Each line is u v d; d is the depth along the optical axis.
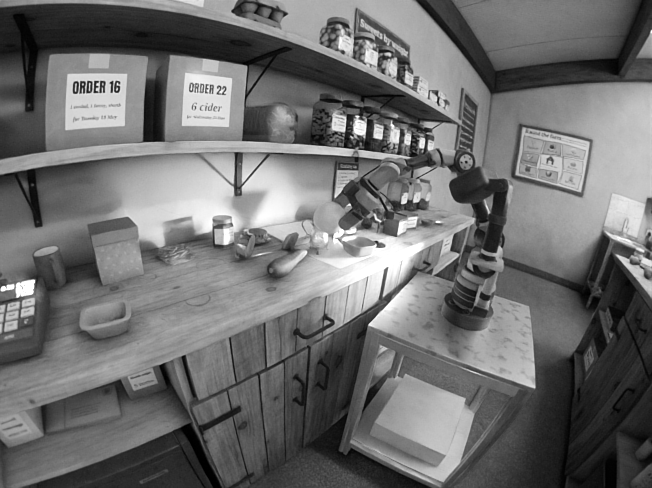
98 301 0.496
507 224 3.386
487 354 0.657
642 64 1.420
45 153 0.326
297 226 1.139
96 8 0.294
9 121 0.368
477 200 0.447
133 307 0.505
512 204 3.282
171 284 0.618
